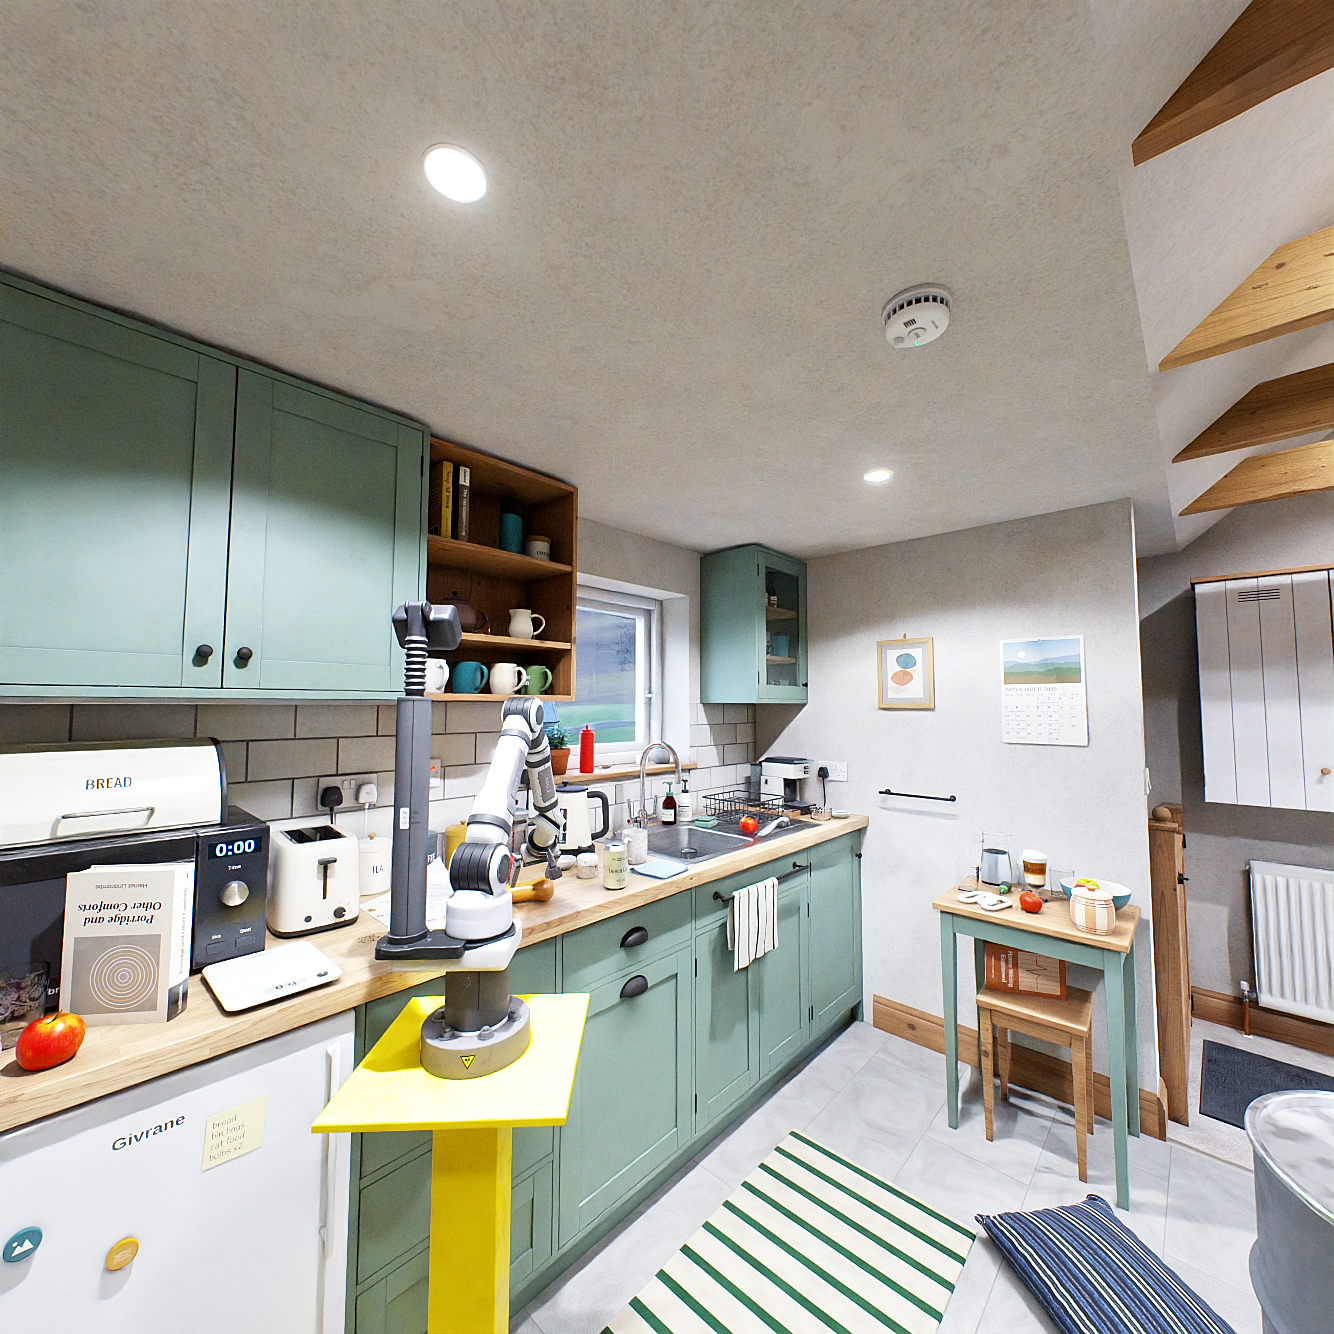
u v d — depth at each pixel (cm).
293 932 121.2
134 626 104.9
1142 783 194.3
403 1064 89.4
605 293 101.8
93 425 102.0
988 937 185.8
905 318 101.6
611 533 233.7
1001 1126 191.8
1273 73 67.8
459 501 163.5
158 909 90.2
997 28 61.9
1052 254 92.8
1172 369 129.7
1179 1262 145.0
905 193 81.8
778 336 113.6
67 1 59.7
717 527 235.3
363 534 134.4
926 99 69.1
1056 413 143.1
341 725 157.1
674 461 171.8
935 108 70.2
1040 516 218.2
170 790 108.7
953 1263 144.1
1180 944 197.8
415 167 78.1
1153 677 275.6
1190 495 210.8
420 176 79.4
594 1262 144.6
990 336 113.4
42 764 100.1
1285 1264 82.5
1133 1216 158.1
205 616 112.0
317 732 152.8
